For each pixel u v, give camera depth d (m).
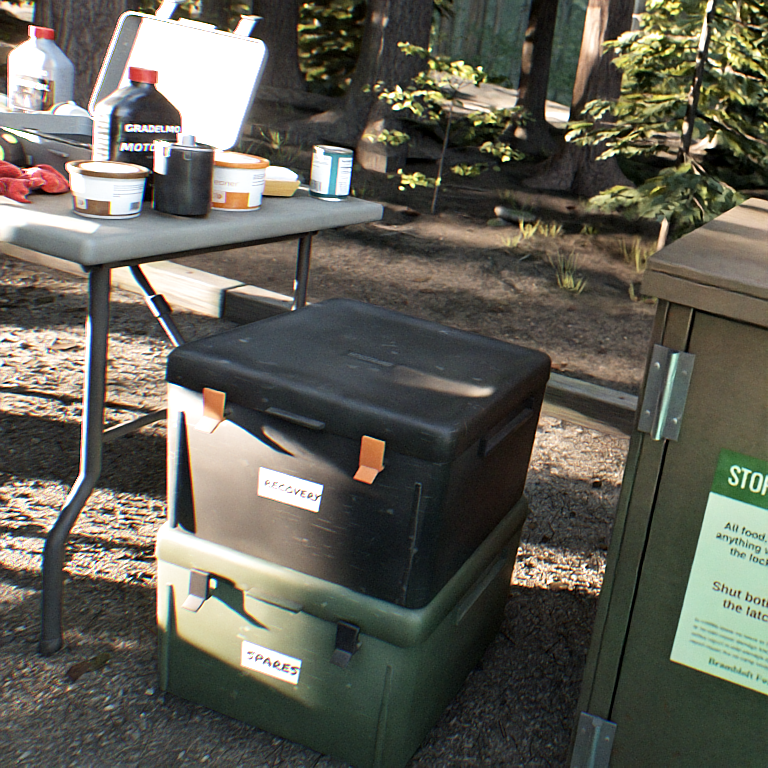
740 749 0.727
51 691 1.000
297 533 0.945
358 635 0.942
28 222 0.897
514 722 1.111
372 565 0.932
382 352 1.074
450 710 1.108
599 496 1.795
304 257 1.393
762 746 0.721
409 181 4.073
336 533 0.933
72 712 0.977
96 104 1.387
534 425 1.204
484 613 1.171
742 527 0.689
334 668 0.961
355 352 1.052
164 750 0.954
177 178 1.027
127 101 1.040
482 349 1.171
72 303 2.222
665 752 0.744
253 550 0.964
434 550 0.925
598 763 0.758
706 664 0.719
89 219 0.956
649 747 0.747
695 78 3.966
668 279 0.629
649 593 0.720
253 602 0.968
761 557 0.690
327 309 1.196
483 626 1.185
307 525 0.939
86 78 4.300
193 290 2.360
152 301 1.227
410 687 0.954
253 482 0.942
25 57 1.437
